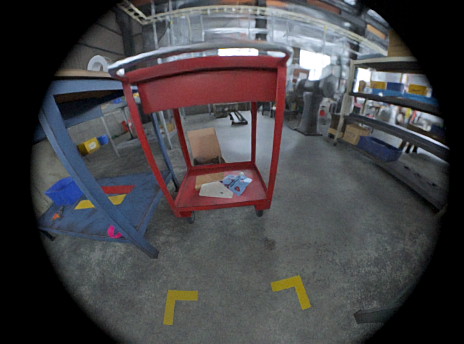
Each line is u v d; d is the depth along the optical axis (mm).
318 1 2599
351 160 1367
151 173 868
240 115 3378
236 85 352
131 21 2644
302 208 807
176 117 704
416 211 596
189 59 270
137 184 754
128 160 1598
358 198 826
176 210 584
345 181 1020
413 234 465
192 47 200
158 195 682
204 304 385
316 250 556
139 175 851
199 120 3921
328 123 3426
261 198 659
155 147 1971
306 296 387
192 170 920
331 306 331
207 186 722
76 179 229
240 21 3460
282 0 2723
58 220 421
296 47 4257
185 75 314
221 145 1834
